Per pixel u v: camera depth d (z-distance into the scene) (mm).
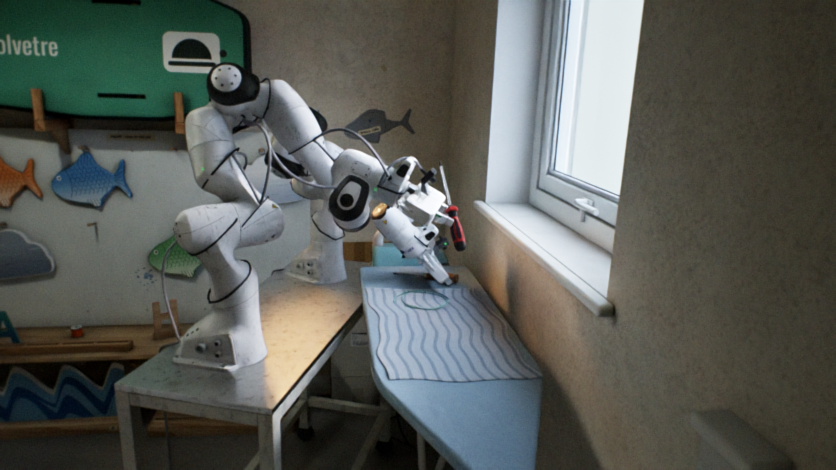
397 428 2538
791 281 650
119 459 2278
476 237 2084
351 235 2623
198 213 1265
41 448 2331
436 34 2445
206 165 1316
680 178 857
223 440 2417
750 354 715
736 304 739
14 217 2384
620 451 1041
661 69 905
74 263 2464
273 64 2391
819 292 613
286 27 2361
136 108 2179
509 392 1169
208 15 2155
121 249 2475
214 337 1351
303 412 2385
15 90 2114
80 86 2140
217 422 2458
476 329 1465
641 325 968
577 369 1224
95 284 2499
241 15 2176
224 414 1230
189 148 1344
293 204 2521
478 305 1624
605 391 1098
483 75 1975
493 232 1862
